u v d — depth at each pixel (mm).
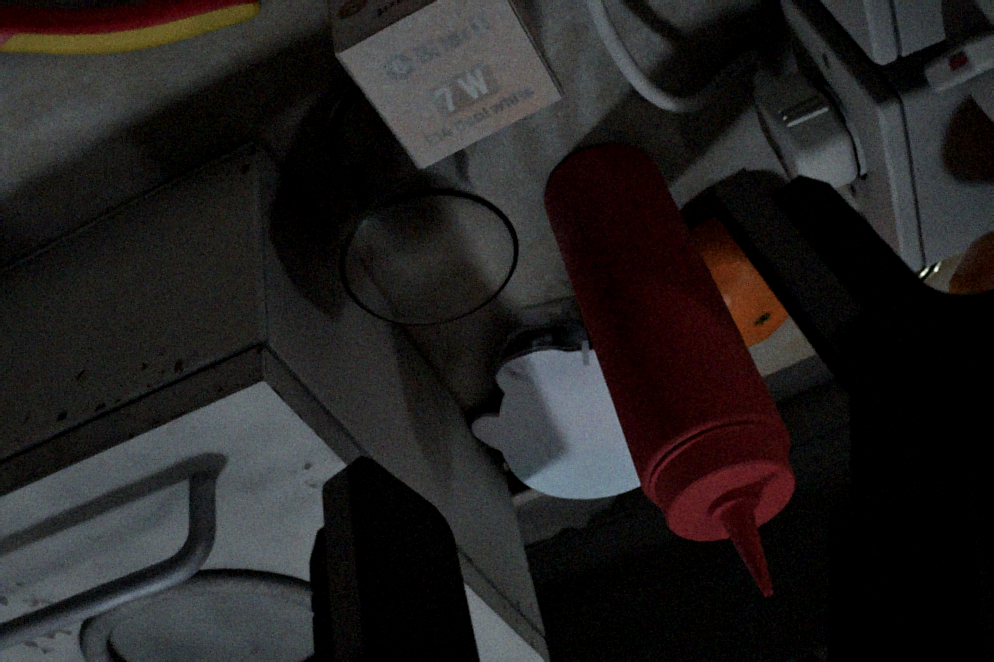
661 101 385
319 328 381
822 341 105
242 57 376
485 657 476
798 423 1863
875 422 93
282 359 335
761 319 469
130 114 383
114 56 364
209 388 322
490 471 547
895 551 78
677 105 390
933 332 95
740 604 1705
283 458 343
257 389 316
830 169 359
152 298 362
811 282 111
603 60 408
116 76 370
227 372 323
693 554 1795
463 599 147
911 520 79
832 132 352
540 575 1887
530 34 261
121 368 344
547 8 386
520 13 258
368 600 126
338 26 261
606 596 1810
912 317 96
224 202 381
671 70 418
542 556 1910
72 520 346
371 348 434
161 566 320
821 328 106
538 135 429
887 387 95
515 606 482
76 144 387
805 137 355
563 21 392
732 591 1725
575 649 1769
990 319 98
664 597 1766
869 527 81
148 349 345
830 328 105
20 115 373
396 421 425
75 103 374
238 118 395
